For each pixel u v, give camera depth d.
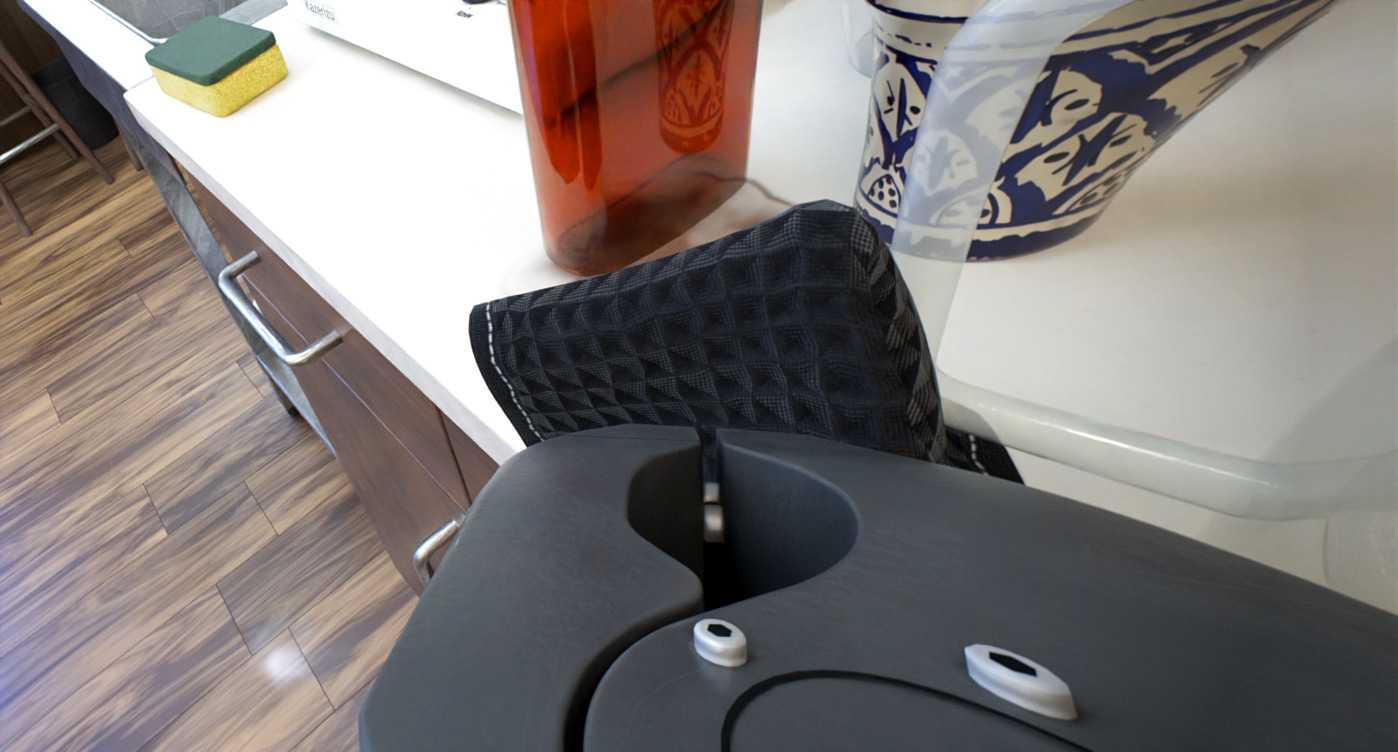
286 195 0.423
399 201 0.387
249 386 1.614
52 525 1.496
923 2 0.216
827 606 0.064
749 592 0.112
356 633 1.164
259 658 1.181
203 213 2.180
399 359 0.329
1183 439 0.219
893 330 0.156
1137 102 0.224
